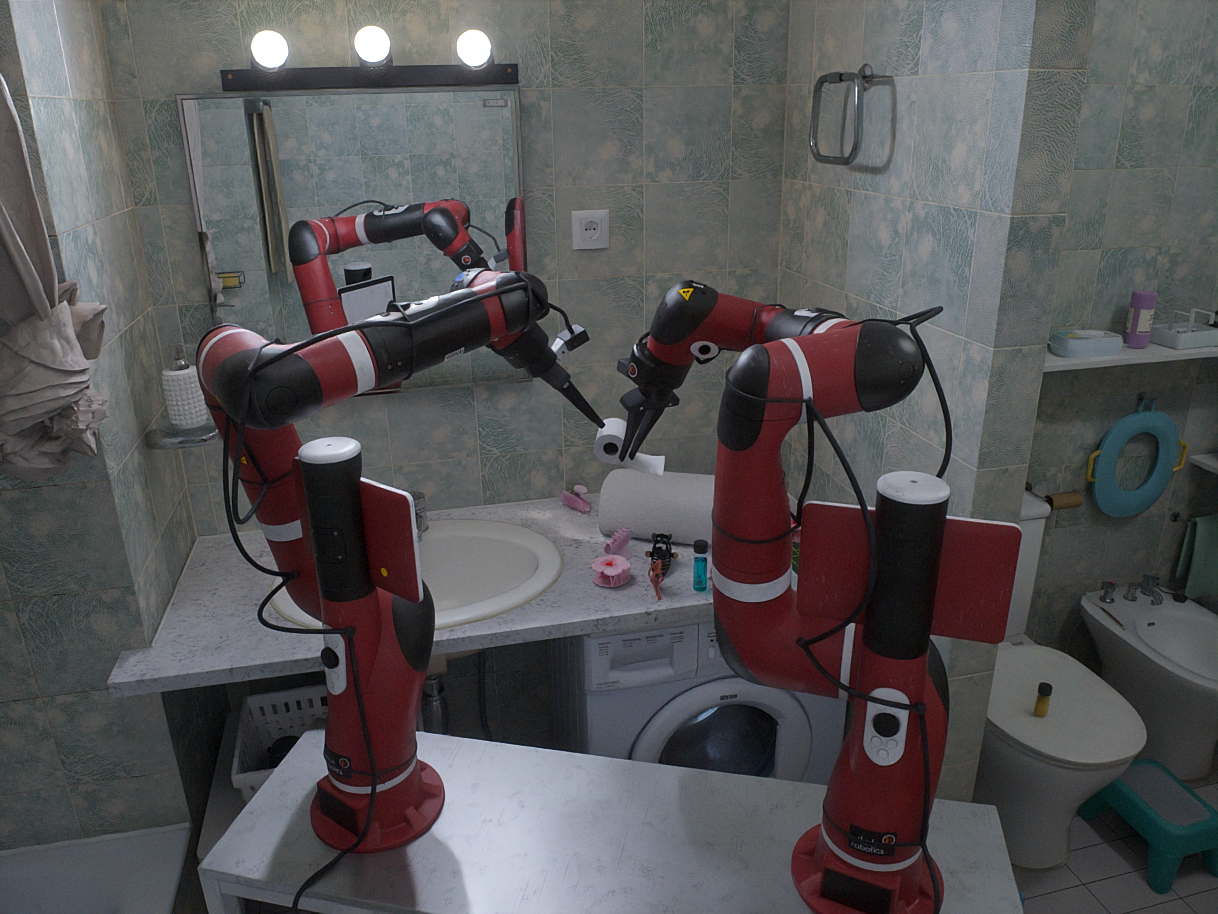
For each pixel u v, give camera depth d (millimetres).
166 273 1841
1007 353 1395
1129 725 2030
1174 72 2194
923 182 1524
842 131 1777
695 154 2002
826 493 2009
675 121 1967
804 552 1130
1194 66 2201
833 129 1812
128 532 1566
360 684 1269
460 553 2018
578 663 1840
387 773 1314
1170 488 2658
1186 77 2207
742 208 2068
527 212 1964
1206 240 2385
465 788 1434
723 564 1158
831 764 2010
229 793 1866
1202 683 2256
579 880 1255
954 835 1314
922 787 1133
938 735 1141
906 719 1097
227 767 1943
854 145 1611
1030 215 1322
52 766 1651
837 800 1176
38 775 1651
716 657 1818
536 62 1862
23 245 1221
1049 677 2208
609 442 1667
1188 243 2375
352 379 1157
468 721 2379
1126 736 1995
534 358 1479
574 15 1847
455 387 2026
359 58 1718
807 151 1934
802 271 2019
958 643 1578
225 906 1309
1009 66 1282
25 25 1294
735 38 1935
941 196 1478
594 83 1902
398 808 1341
